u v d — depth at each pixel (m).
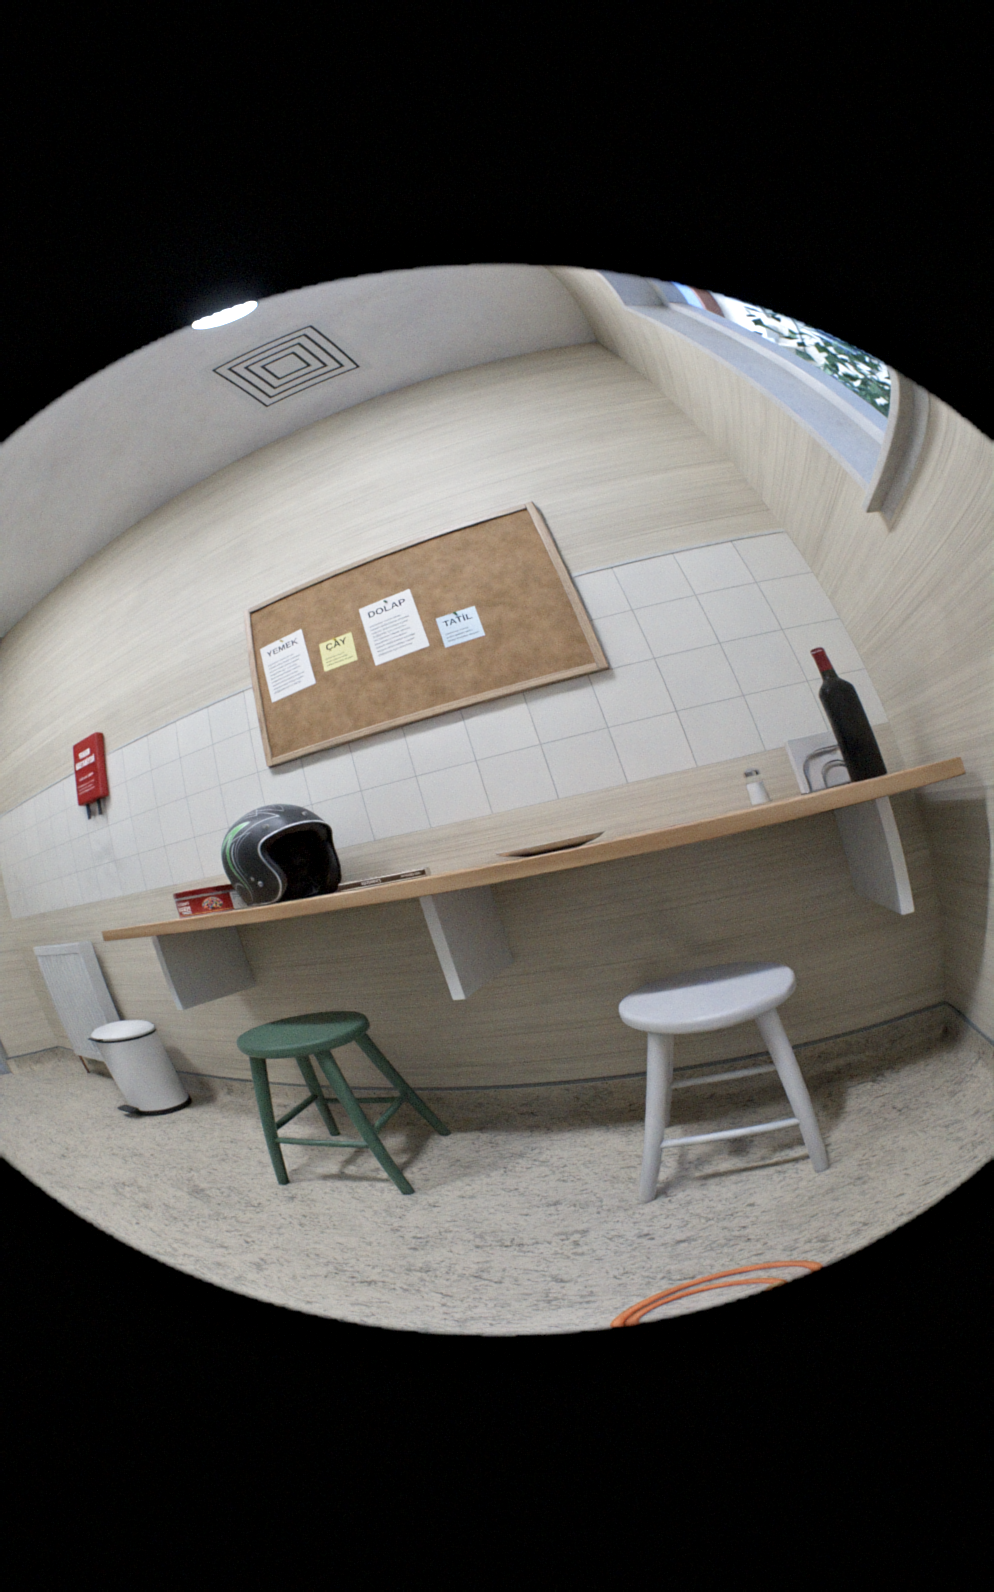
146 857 1.626
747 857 1.117
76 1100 1.343
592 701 1.228
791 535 1.079
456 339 1.188
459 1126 1.190
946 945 0.940
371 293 0.753
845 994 1.026
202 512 1.680
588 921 1.210
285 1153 1.071
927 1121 0.591
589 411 1.250
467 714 1.312
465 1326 0.283
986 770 0.663
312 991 1.413
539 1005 1.232
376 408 1.480
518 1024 1.244
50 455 1.055
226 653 1.555
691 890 1.149
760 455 0.930
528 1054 1.232
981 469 0.282
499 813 1.280
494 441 1.333
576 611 1.223
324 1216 0.736
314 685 1.428
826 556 0.956
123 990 1.678
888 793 0.724
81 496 1.460
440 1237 0.651
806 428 0.640
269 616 1.496
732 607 1.140
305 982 1.420
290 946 1.437
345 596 1.419
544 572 1.257
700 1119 0.973
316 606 1.446
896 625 0.807
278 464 1.584
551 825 1.244
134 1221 0.524
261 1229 0.647
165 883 1.594
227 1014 1.510
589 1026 1.195
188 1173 0.892
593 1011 1.194
